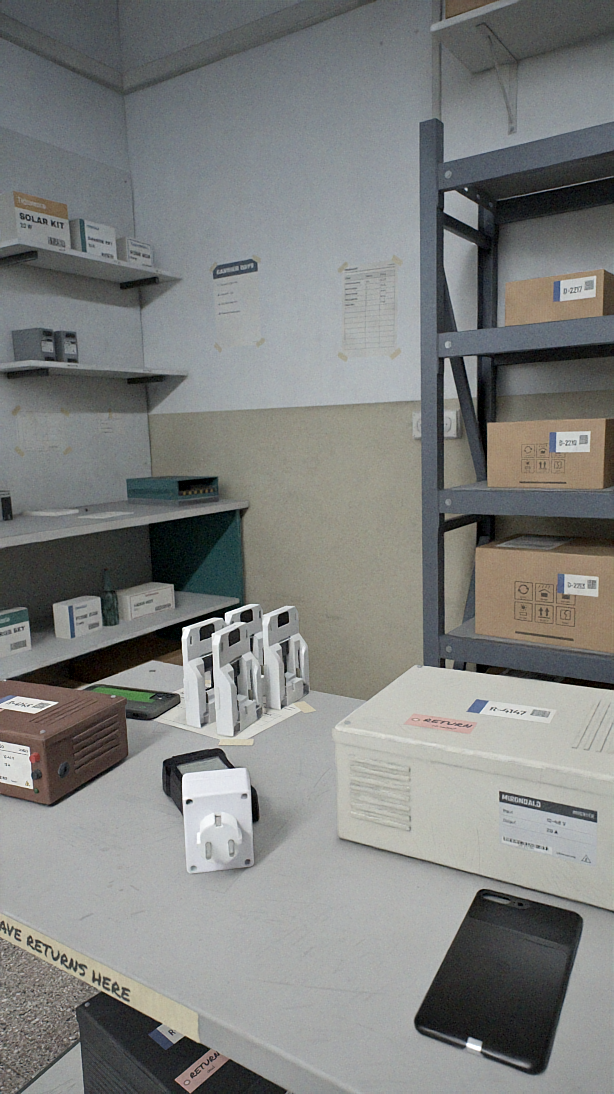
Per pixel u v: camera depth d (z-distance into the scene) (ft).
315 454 8.969
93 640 7.966
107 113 9.521
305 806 2.552
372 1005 1.675
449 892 2.063
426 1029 1.584
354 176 8.172
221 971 1.794
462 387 7.084
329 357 8.670
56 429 9.073
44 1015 4.972
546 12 6.313
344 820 2.295
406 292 8.048
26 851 2.341
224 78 8.868
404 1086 1.473
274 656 3.382
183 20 9.053
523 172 5.868
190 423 9.946
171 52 9.215
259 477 9.469
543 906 1.967
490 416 7.573
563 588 6.326
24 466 8.743
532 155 5.789
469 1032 1.570
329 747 3.014
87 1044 3.234
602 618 6.178
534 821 2.003
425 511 6.694
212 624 3.326
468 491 6.466
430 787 2.137
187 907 2.036
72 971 1.912
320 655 9.376
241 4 8.603
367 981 1.747
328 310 8.586
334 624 9.192
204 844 2.112
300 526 9.244
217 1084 2.862
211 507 8.988
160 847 2.333
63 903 2.075
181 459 10.128
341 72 8.077
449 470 8.085
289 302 8.848
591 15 6.392
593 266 7.026
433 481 6.610
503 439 6.538
